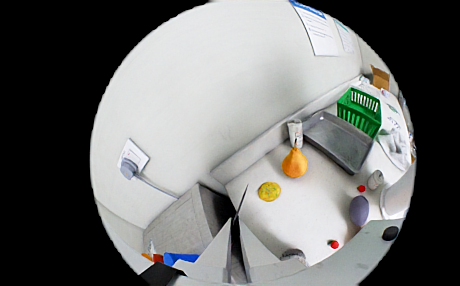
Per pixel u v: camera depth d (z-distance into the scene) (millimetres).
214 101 218
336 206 195
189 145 248
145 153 180
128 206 185
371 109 261
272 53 188
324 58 241
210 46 122
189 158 268
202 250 156
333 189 224
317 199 230
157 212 294
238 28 106
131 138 135
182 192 317
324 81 328
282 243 198
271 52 185
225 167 327
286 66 230
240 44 145
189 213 230
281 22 104
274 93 277
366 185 173
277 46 174
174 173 264
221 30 98
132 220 214
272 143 368
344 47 188
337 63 279
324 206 211
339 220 170
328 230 170
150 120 153
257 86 242
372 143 186
